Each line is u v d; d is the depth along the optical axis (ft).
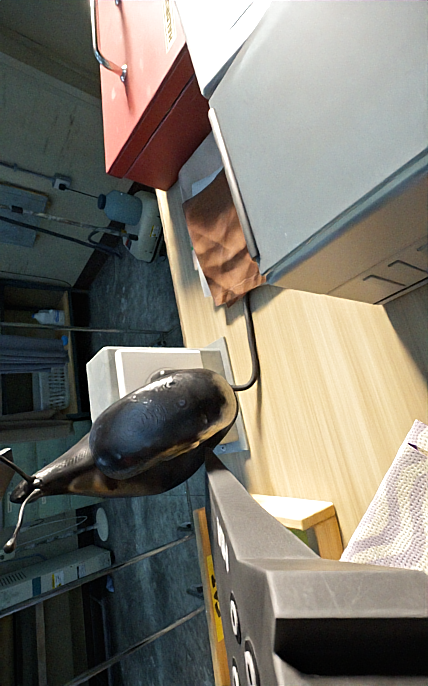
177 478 0.478
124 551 8.989
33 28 5.043
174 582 6.945
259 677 0.167
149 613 7.803
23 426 4.333
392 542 0.670
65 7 4.884
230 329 1.102
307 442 0.856
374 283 0.555
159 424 0.325
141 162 1.249
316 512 0.748
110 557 9.508
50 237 8.842
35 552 9.852
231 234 1.006
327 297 0.815
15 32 5.027
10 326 4.996
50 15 4.937
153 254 7.045
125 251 9.223
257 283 0.967
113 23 1.252
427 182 0.338
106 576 10.012
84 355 12.038
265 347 0.976
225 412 0.365
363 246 0.435
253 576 0.170
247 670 0.183
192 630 6.402
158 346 7.230
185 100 1.009
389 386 0.696
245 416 1.040
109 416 0.342
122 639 9.011
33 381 10.946
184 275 1.331
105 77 1.313
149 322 8.014
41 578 8.307
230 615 0.239
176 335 7.021
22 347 4.627
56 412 4.815
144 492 0.472
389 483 0.668
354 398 0.756
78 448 0.433
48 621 9.297
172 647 6.971
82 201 7.858
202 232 1.095
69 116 5.910
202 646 6.140
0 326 4.920
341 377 0.783
